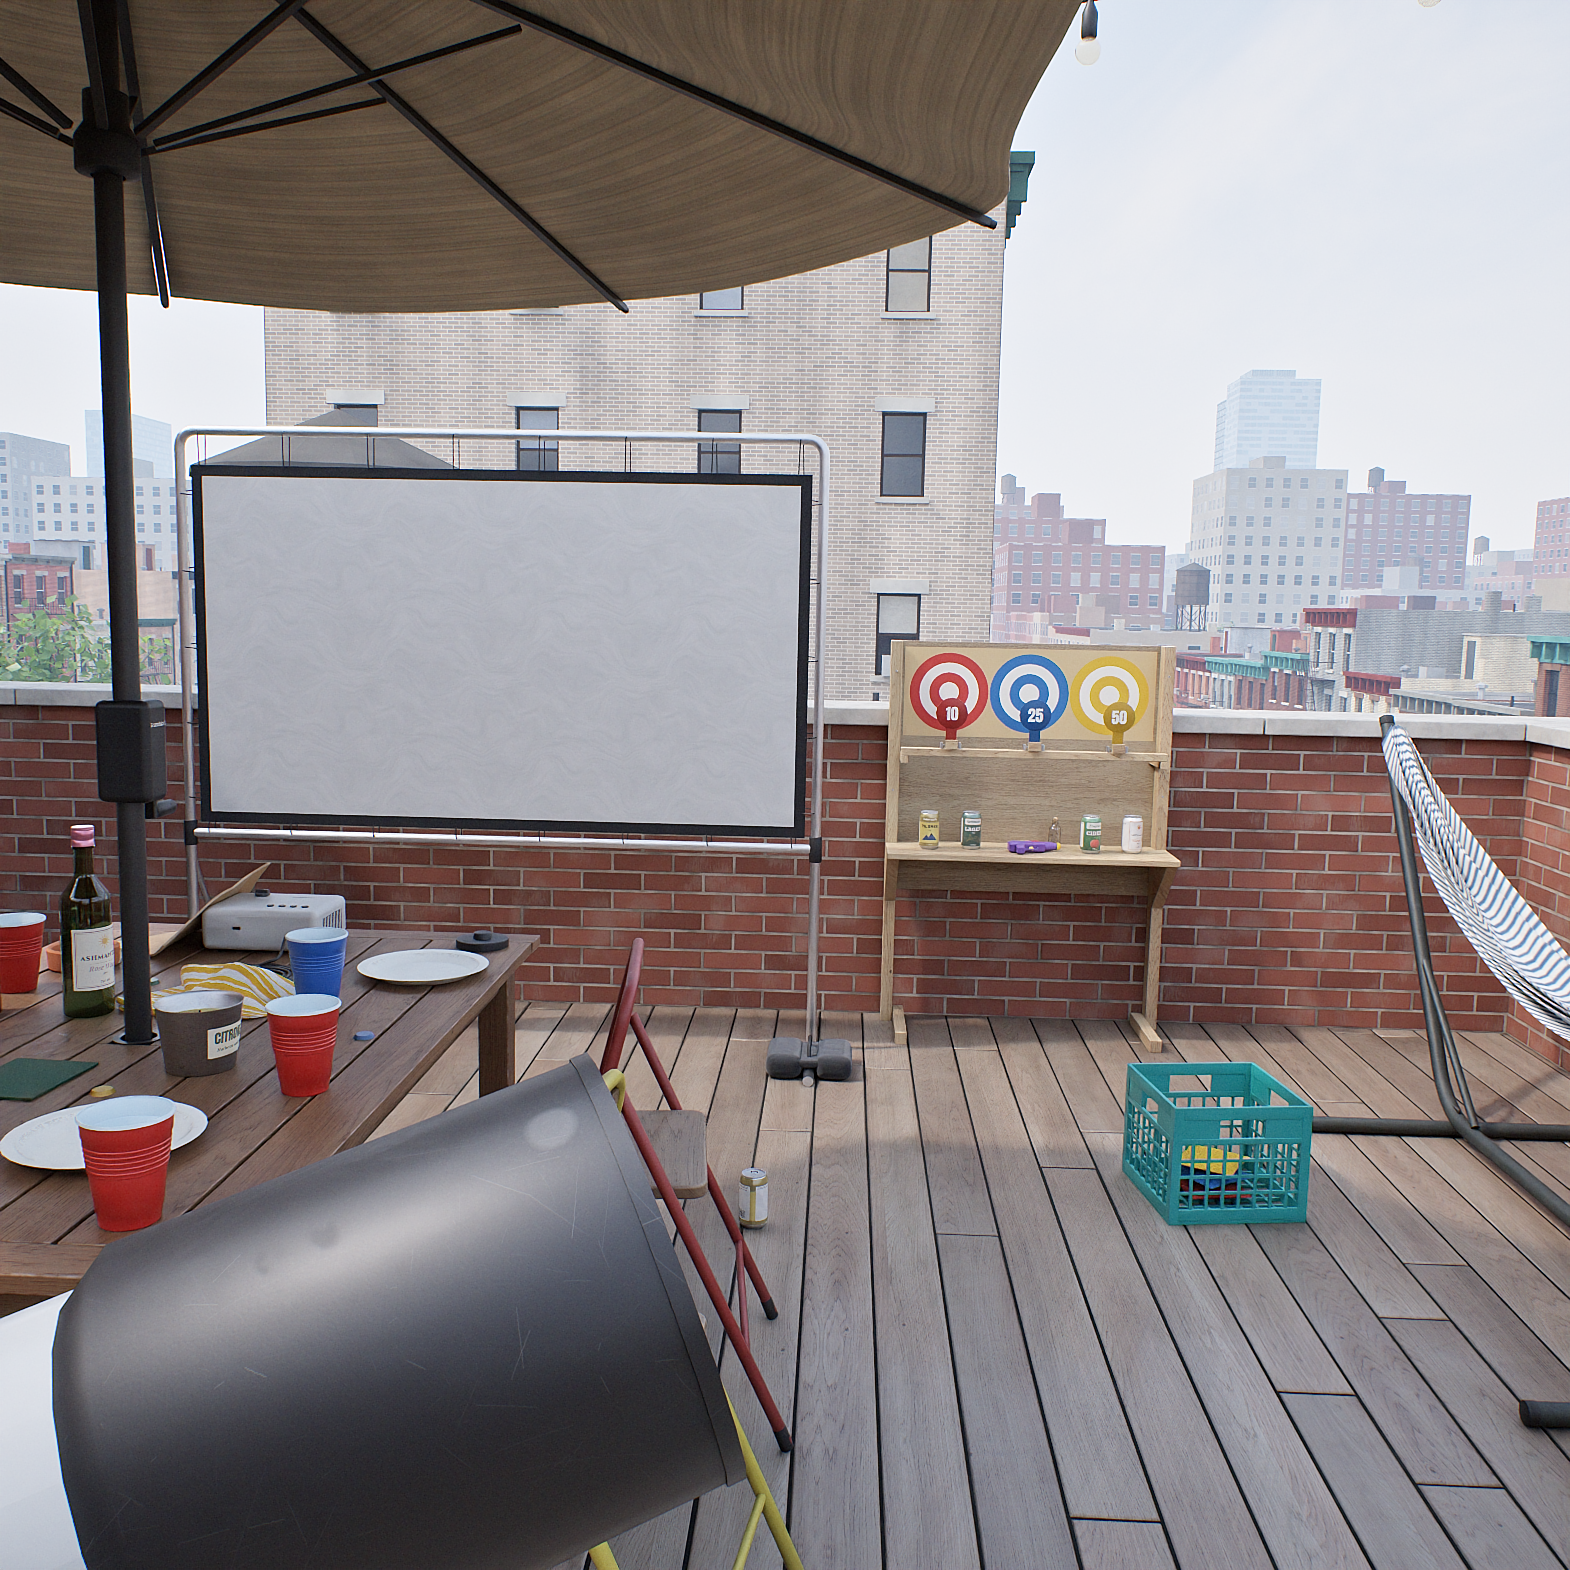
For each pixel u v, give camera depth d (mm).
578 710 4485
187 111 2571
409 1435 252
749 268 2818
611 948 5039
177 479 4443
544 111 2413
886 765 4916
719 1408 268
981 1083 4297
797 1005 5033
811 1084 4228
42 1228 1505
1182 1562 2142
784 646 4431
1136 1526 2225
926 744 4869
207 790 4573
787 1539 2021
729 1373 2643
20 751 5052
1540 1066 4569
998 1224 3313
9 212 2786
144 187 2803
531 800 4527
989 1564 2128
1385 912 4898
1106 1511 2259
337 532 4452
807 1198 3439
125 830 2101
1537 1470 2392
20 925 2360
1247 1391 2618
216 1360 253
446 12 2211
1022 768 4864
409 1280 261
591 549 4423
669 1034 4722
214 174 2753
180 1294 262
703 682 4456
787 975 5022
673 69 2216
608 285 3153
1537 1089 4343
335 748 4536
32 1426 252
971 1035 4777
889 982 4911
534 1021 4840
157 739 2099
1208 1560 2148
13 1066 2006
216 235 2973
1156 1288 3011
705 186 2543
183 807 5049
